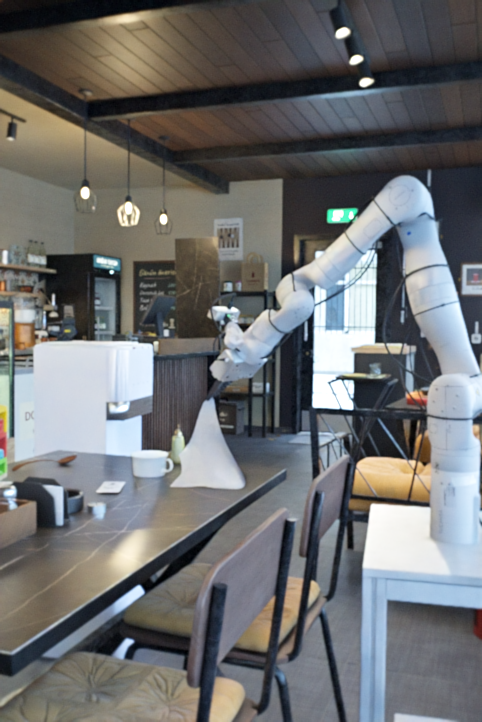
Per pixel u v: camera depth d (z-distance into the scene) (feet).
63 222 26.571
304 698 7.085
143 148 18.846
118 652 7.682
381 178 23.197
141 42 12.744
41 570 3.716
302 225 24.163
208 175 23.139
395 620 9.006
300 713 6.809
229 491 5.550
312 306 5.083
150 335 19.331
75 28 11.365
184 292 20.765
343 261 4.933
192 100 15.408
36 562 3.840
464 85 14.784
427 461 14.070
